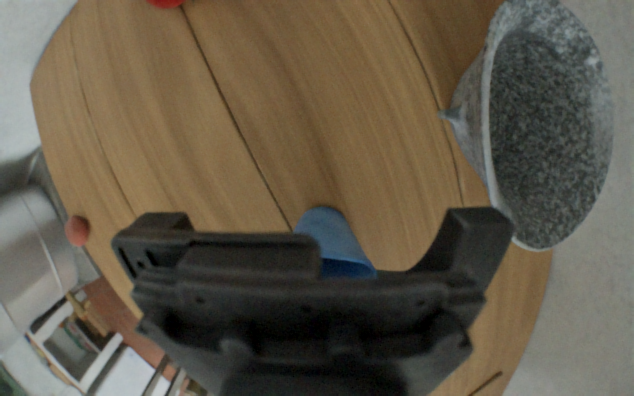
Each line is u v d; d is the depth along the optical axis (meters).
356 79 0.178
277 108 0.190
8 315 0.165
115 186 0.225
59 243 0.381
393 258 0.235
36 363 0.769
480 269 0.054
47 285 0.322
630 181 0.071
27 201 0.307
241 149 0.204
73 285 0.456
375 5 0.151
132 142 0.205
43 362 0.800
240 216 0.228
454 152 0.195
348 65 0.174
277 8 0.157
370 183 0.209
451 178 0.202
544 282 0.246
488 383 0.353
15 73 0.125
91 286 1.455
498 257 0.052
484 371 0.339
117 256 0.052
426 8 0.146
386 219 0.220
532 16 0.065
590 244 0.150
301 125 0.194
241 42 0.169
